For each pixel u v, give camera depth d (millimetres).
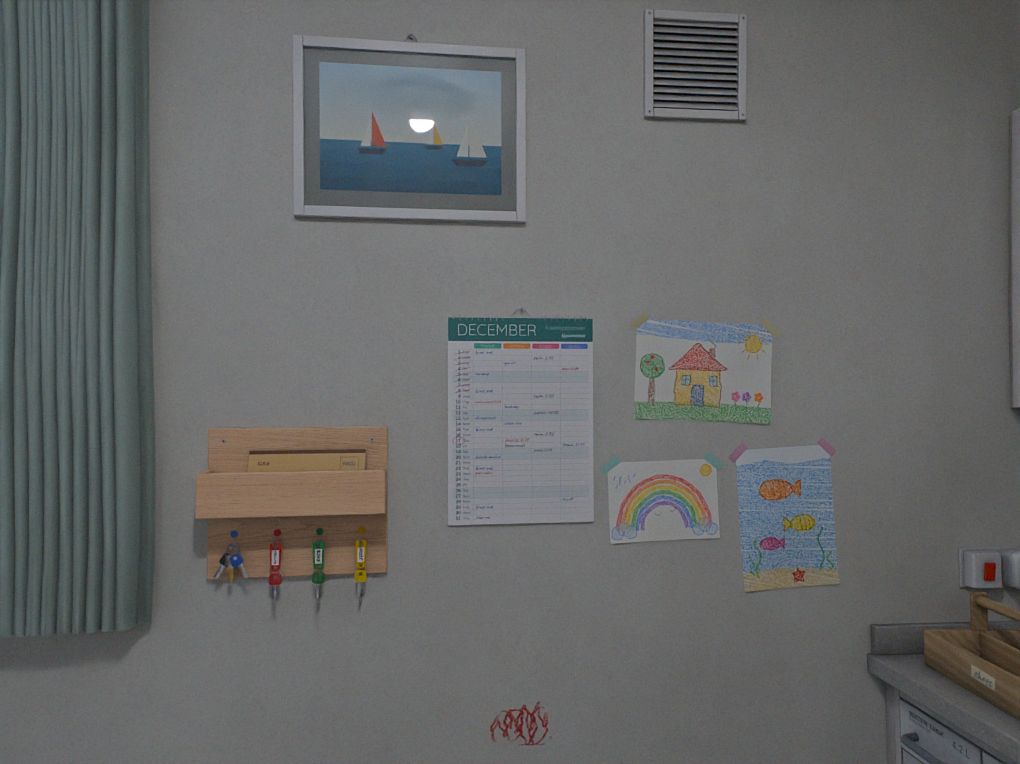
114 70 1369
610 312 1536
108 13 1359
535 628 1507
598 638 1522
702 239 1563
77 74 1354
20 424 1327
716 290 1565
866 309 1605
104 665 1406
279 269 1455
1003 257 1646
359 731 1461
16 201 1346
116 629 1345
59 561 1342
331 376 1464
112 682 1407
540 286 1519
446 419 1491
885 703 1593
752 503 1566
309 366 1459
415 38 1491
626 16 1549
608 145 1541
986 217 1642
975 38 1645
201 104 1442
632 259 1543
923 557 1612
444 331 1493
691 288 1558
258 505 1359
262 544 1431
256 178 1453
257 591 1441
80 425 1339
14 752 1386
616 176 1542
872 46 1615
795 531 1576
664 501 1542
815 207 1595
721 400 1561
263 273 1451
